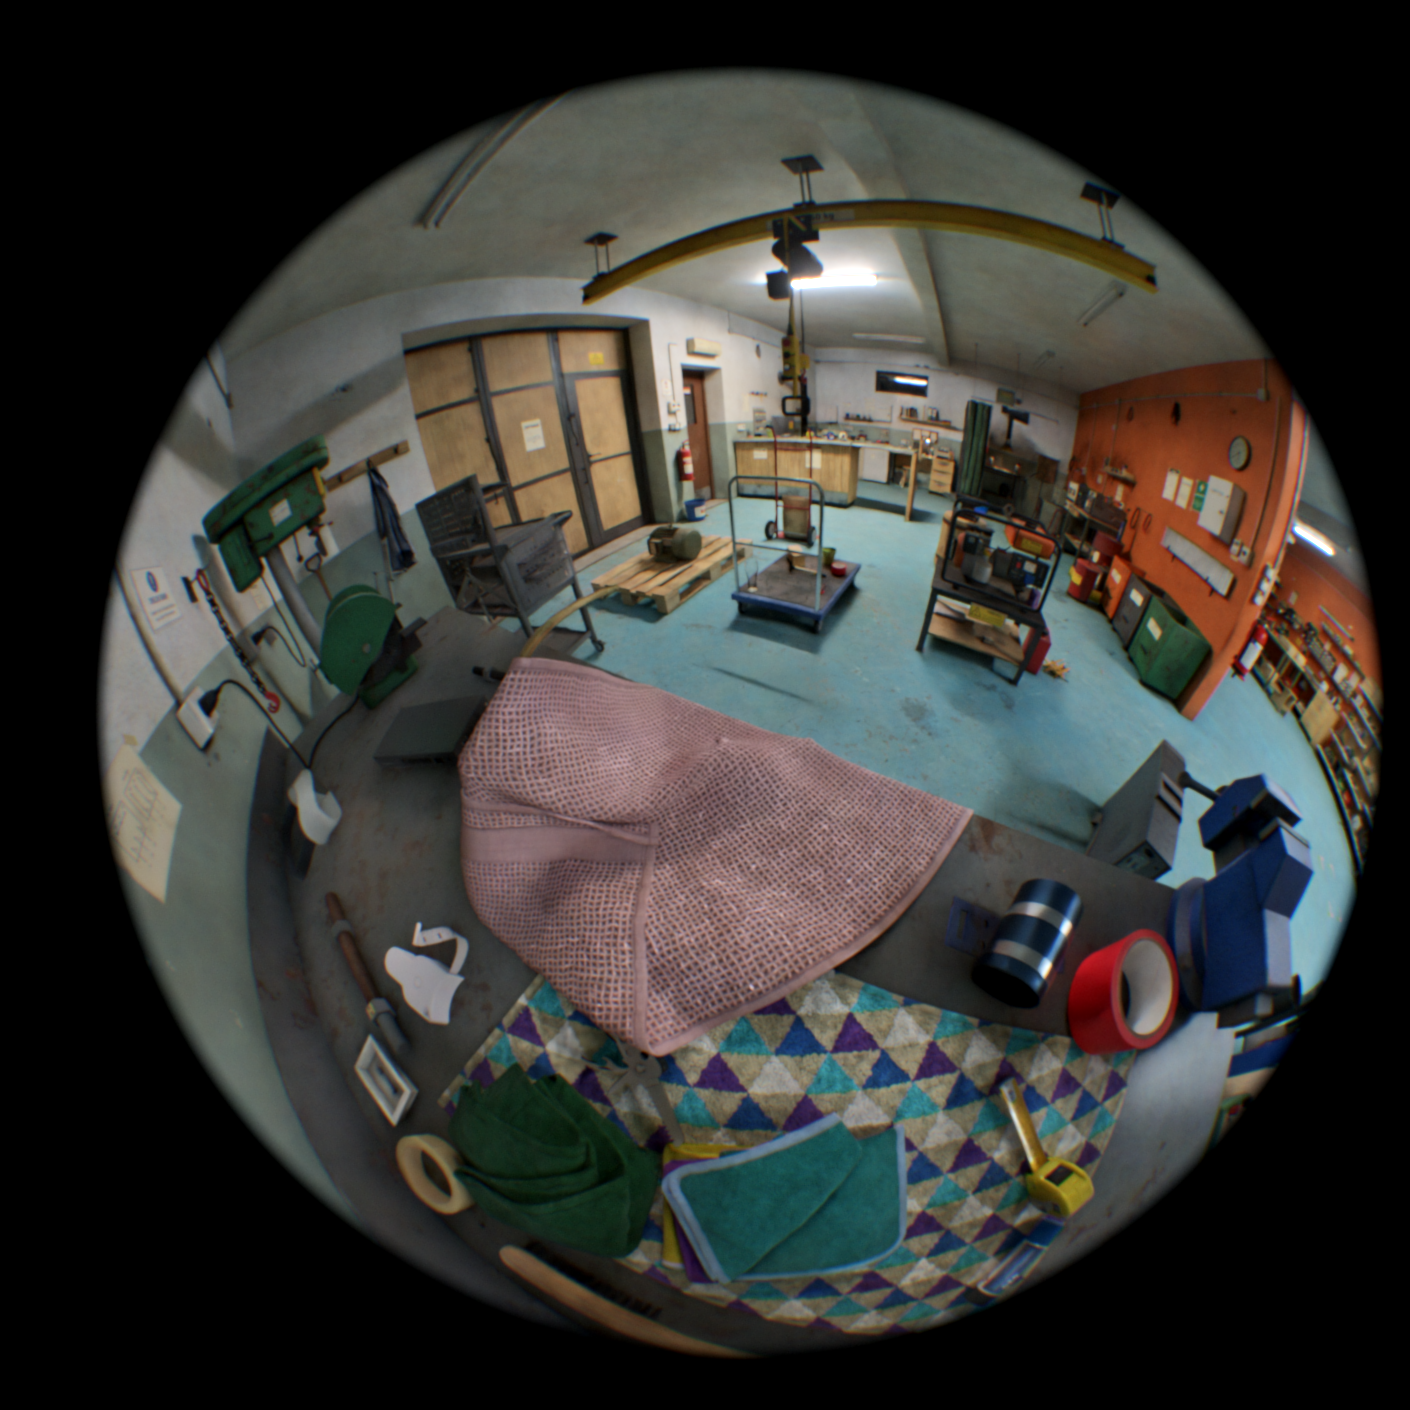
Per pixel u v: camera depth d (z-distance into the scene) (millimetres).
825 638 2047
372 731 437
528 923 239
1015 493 4623
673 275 1701
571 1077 154
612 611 2465
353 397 727
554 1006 195
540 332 1738
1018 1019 157
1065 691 1623
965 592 1597
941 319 2026
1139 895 188
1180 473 1042
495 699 228
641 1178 89
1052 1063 115
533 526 1379
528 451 2409
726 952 213
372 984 158
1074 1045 118
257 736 317
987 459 4883
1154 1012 82
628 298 1876
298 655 848
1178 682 1339
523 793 244
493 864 254
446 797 342
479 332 1293
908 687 1715
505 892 256
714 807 322
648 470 3678
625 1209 62
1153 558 1769
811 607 1985
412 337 823
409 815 321
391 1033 127
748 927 230
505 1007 190
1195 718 1305
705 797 327
